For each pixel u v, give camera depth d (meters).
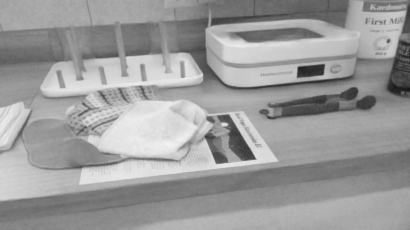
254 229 0.551
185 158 0.491
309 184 0.522
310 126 0.567
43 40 0.907
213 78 0.781
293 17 0.993
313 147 0.509
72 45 0.744
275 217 0.545
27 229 0.472
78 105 0.619
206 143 0.527
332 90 0.700
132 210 0.488
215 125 0.573
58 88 0.741
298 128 0.562
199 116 0.548
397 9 0.807
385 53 0.859
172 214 0.505
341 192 0.543
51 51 0.924
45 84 0.735
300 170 0.478
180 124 0.526
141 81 0.766
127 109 0.578
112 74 0.813
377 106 0.627
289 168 0.473
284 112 0.587
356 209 0.569
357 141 0.520
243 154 0.496
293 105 0.587
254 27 0.854
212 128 0.564
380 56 0.861
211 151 0.506
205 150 0.509
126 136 0.511
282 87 0.722
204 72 0.819
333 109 0.601
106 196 0.443
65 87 0.718
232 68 0.697
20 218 0.437
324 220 0.569
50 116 0.627
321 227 0.577
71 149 0.486
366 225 0.594
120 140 0.505
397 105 0.629
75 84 0.760
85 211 0.474
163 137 0.505
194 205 0.503
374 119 0.582
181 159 0.489
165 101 0.651
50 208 0.437
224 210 0.519
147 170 0.467
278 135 0.543
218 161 0.482
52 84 0.764
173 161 0.485
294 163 0.473
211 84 0.748
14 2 0.865
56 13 0.894
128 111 0.572
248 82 0.704
